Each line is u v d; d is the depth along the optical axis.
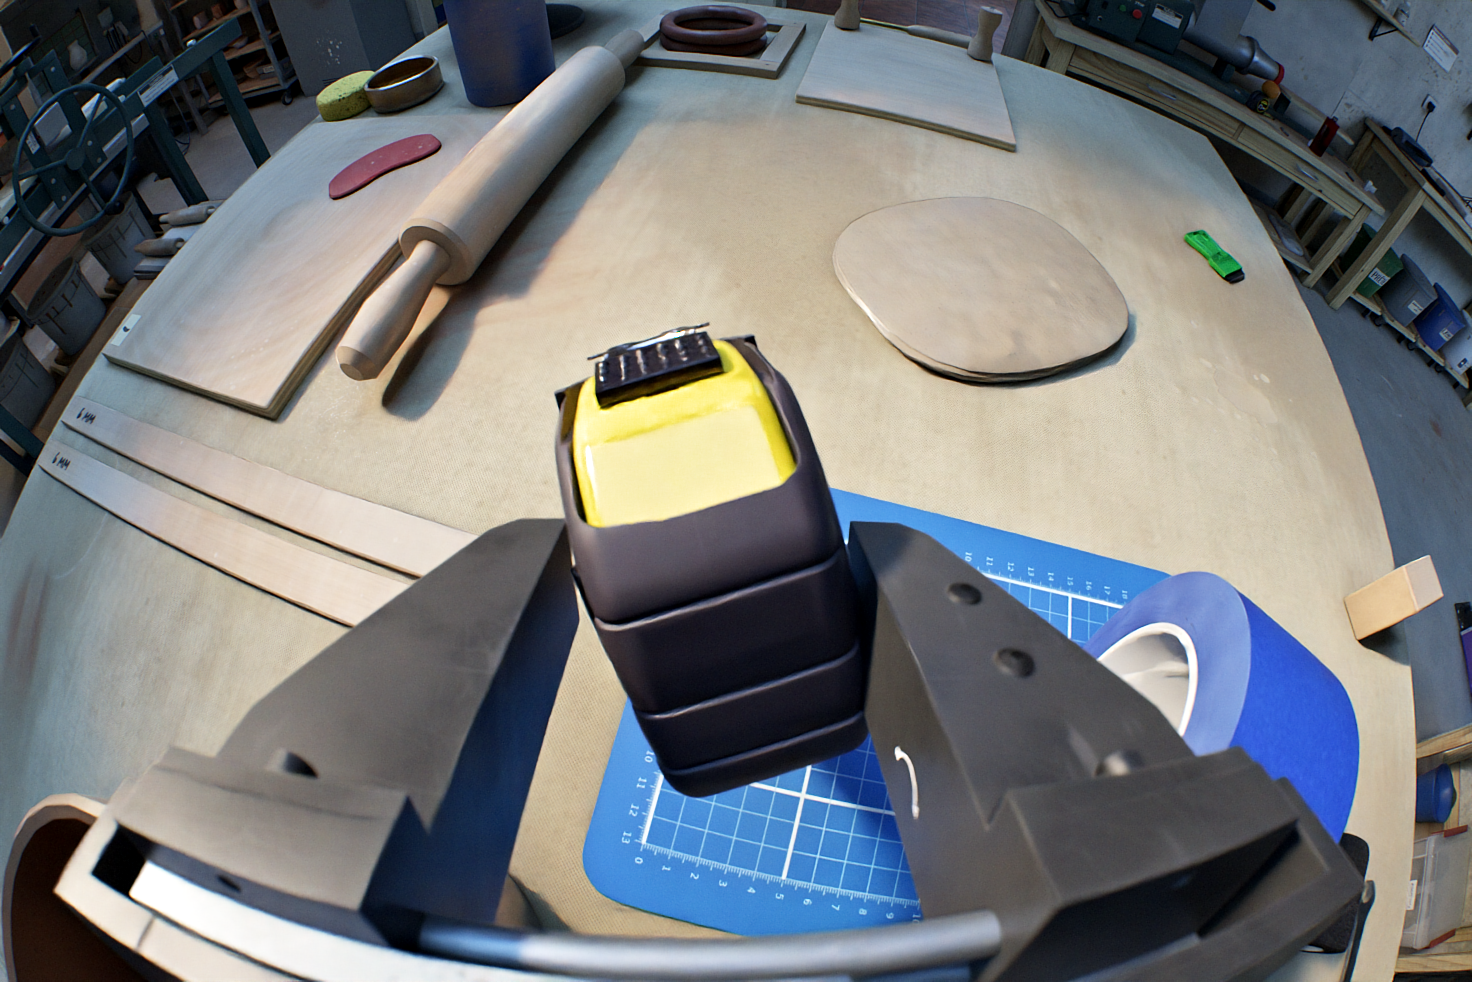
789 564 0.089
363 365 0.238
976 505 0.248
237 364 0.258
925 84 0.440
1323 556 0.244
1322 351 0.332
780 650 0.093
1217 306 0.336
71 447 0.241
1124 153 0.436
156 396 0.261
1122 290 0.329
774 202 0.343
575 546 0.089
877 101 0.411
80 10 0.928
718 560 0.088
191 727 0.180
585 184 0.348
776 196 0.346
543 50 0.391
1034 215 0.346
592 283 0.301
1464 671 0.949
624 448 0.096
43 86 0.985
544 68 0.404
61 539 0.211
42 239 0.778
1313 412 0.297
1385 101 1.103
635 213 0.332
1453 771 0.673
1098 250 0.348
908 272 0.305
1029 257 0.322
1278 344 0.326
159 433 0.242
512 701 0.076
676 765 0.098
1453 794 0.613
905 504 0.246
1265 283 0.364
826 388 0.273
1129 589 0.228
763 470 0.093
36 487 0.225
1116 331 0.297
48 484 0.227
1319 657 0.216
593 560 0.087
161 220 1.143
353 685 0.065
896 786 0.080
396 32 2.033
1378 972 0.126
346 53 1.916
